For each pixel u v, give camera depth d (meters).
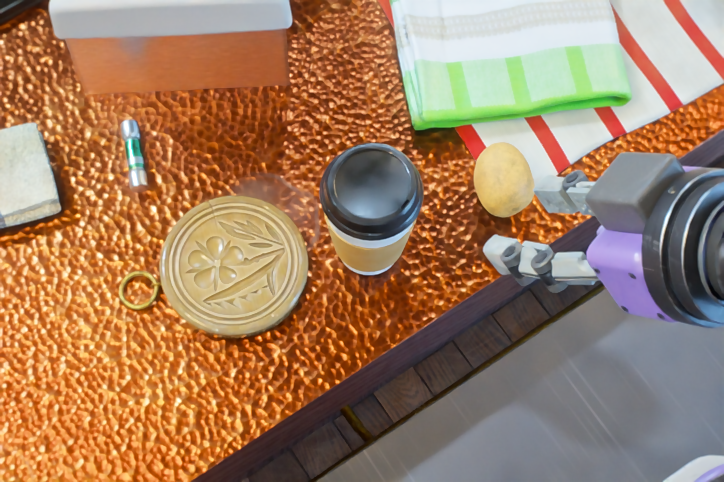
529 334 1.723
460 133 0.918
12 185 0.876
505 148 0.863
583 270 0.596
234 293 0.861
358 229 0.779
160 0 0.815
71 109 0.922
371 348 0.856
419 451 0.898
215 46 0.877
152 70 0.901
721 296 0.533
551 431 0.905
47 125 0.917
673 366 0.925
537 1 0.939
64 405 0.838
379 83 0.934
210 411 0.838
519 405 0.912
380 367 0.880
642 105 0.928
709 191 0.529
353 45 0.946
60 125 0.917
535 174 0.906
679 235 0.527
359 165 0.791
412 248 0.885
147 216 0.891
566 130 0.920
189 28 0.840
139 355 0.852
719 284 0.521
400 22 0.927
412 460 0.896
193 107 0.924
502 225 0.892
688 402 0.915
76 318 0.861
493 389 0.916
